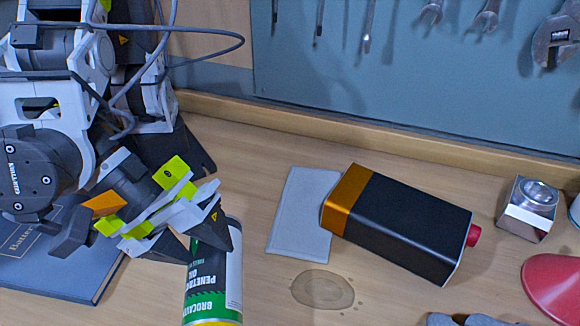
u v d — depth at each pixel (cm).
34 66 32.5
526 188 58.2
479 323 40.1
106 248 51.4
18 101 30.9
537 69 52.8
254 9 59.2
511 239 56.5
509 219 55.5
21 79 33.3
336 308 47.8
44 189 27.9
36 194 27.9
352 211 51.1
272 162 67.7
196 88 75.8
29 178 27.5
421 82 59.3
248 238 55.4
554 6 47.1
